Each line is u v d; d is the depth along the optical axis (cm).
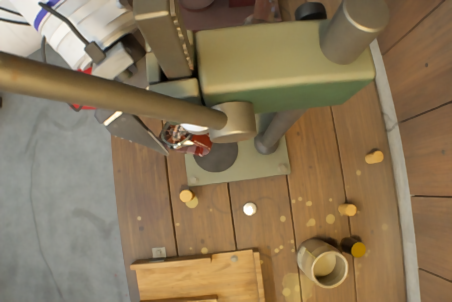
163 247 54.4
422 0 36.4
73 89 8.9
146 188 55.9
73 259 135.7
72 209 138.7
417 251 46.0
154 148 33.1
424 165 42.5
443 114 36.5
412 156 45.6
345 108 58.0
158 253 53.7
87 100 9.6
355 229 55.1
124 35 26.2
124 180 56.1
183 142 32.3
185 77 16.8
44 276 134.4
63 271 134.9
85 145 142.6
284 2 60.8
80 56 24.0
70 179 140.5
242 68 16.2
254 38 16.4
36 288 133.6
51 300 132.9
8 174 140.6
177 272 53.1
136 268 50.6
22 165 141.2
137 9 10.2
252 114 18.5
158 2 10.2
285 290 53.7
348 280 53.9
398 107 47.9
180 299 51.3
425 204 43.1
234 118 17.6
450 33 32.6
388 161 56.7
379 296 53.5
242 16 59.0
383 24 12.2
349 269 54.2
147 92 12.0
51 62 148.1
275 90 16.8
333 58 15.8
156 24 10.8
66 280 134.4
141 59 27.9
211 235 54.9
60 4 21.2
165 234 54.9
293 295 53.6
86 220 138.2
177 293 52.6
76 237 137.1
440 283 40.0
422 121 41.6
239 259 53.5
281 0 60.8
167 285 52.8
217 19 58.9
